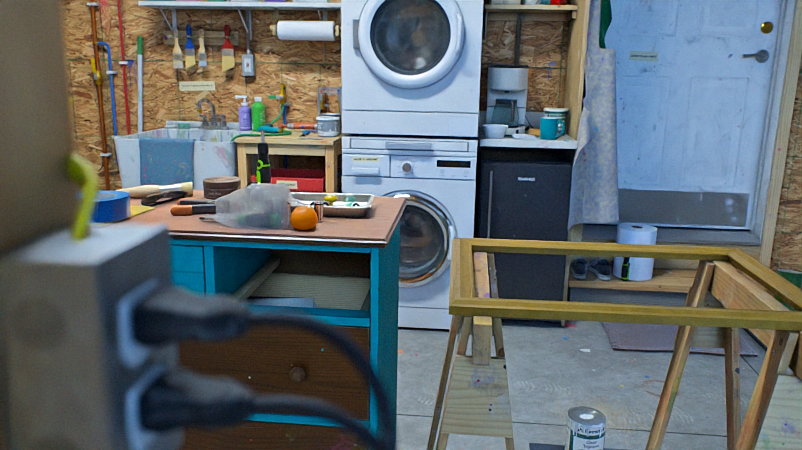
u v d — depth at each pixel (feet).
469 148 9.702
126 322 0.858
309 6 10.697
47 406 0.845
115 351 0.840
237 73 11.863
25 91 0.888
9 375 0.841
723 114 11.557
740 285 5.371
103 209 4.895
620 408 8.174
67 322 0.816
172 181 10.280
